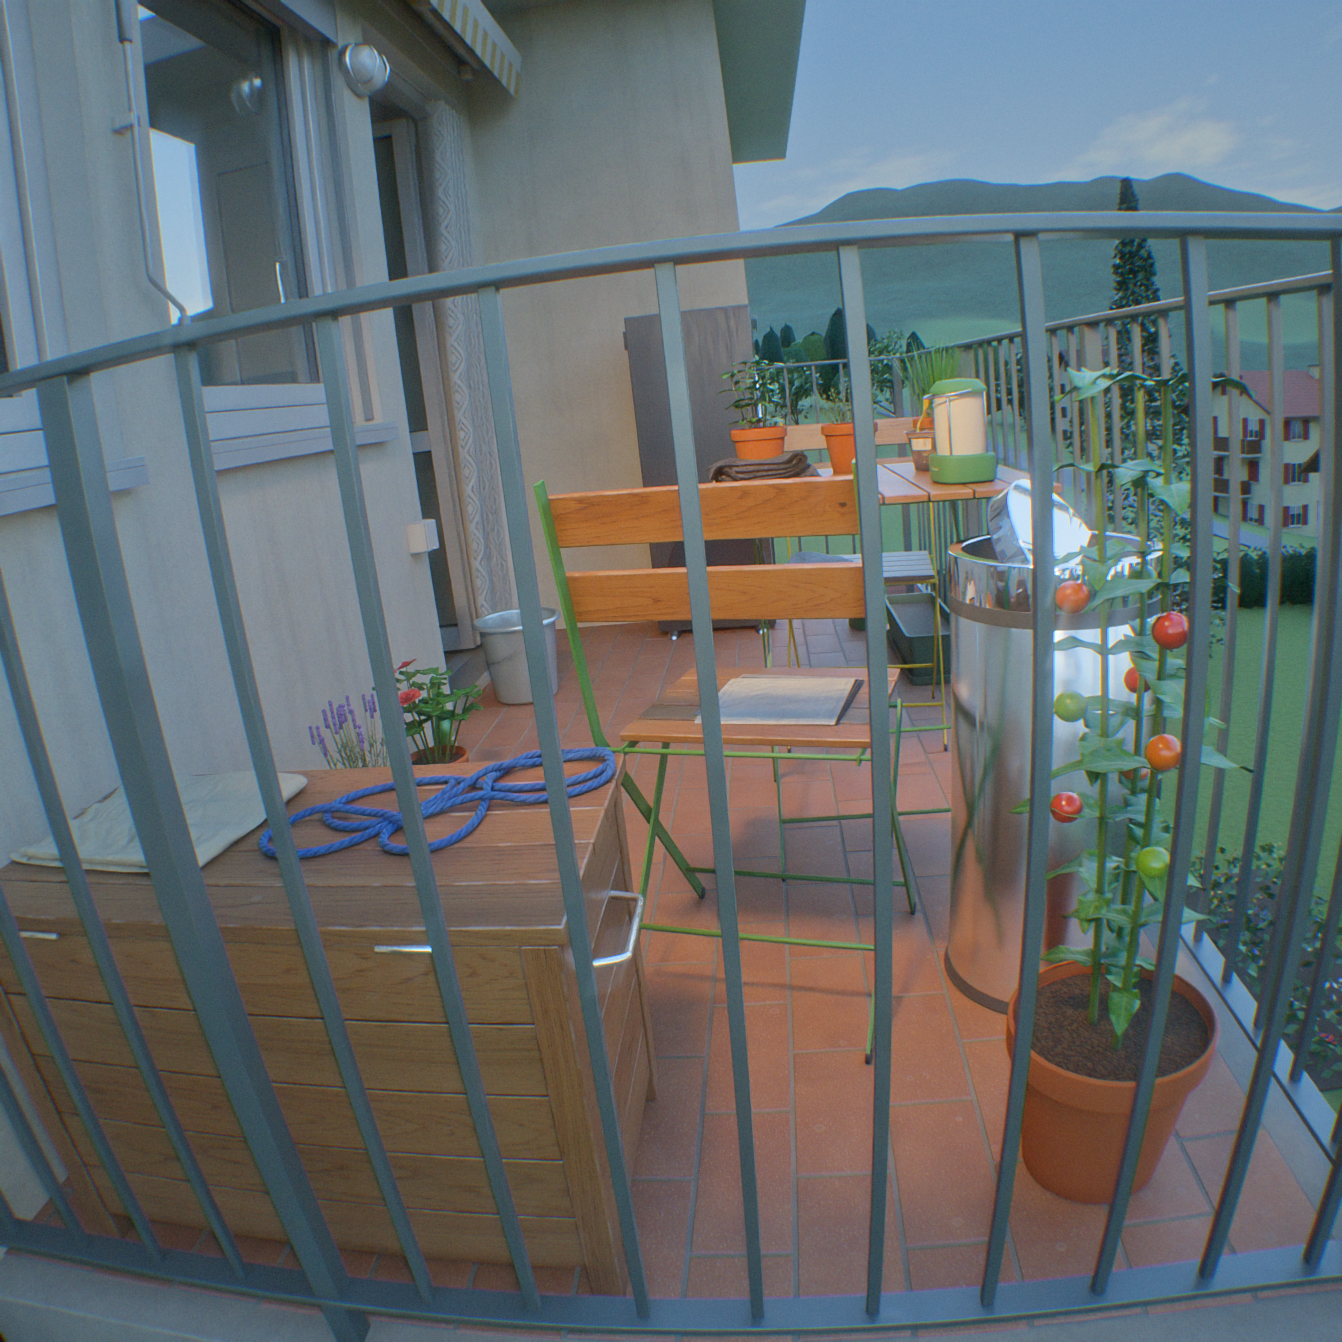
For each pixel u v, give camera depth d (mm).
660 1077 1285
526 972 793
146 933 832
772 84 4601
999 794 1237
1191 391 532
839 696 1394
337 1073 861
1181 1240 859
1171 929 631
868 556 582
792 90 4724
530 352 3744
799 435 2534
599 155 3482
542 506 1179
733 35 3841
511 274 544
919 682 2806
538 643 624
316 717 2069
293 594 2000
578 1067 818
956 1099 1158
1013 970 1289
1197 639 570
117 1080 913
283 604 1953
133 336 1447
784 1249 960
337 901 845
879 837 635
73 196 1314
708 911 1717
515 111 3461
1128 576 925
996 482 1560
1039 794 613
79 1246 905
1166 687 739
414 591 2722
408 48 2795
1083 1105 873
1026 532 1176
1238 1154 687
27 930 856
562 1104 833
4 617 673
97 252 1340
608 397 3763
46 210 1308
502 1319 819
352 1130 883
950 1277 883
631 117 3424
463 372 3334
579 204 3549
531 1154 862
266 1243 1014
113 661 657
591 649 3663
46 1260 972
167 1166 946
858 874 1779
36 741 701
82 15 1252
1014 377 2084
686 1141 1154
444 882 865
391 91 2945
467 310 3434
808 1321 783
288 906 842
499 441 588
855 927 1604
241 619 654
